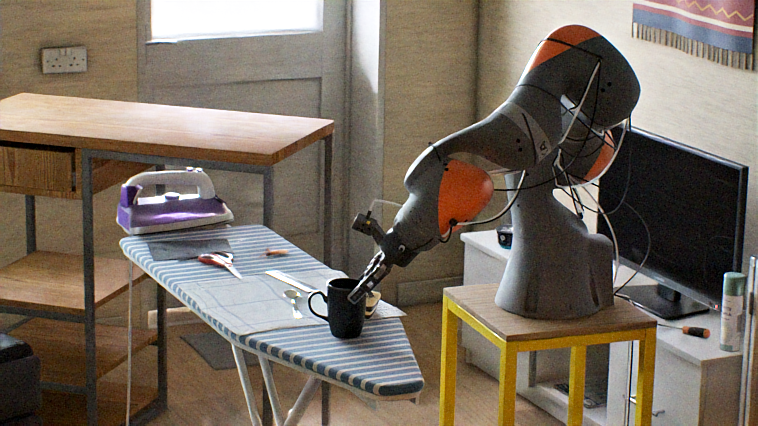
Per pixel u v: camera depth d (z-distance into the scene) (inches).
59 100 221.27
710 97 216.70
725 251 202.39
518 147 141.66
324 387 220.32
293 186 272.15
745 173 198.59
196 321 262.68
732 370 198.28
